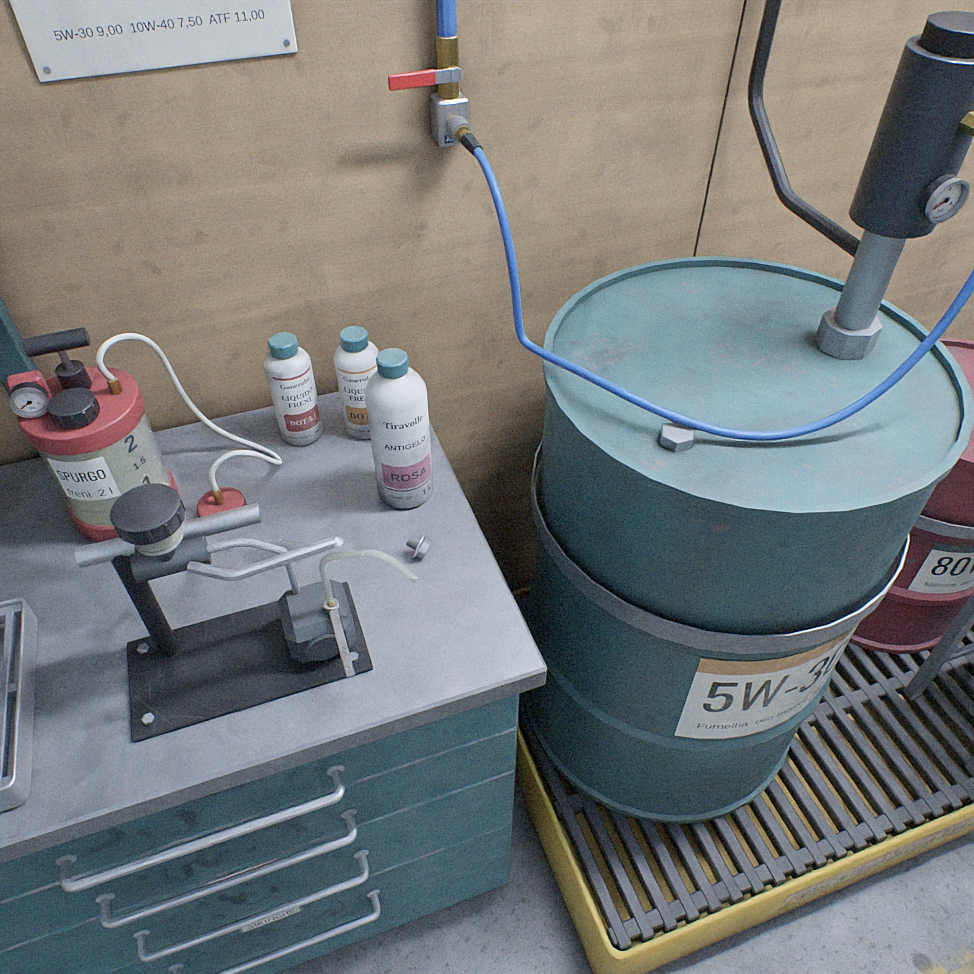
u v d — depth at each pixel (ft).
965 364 5.271
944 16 2.834
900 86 2.919
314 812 3.496
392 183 3.781
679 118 4.068
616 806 5.030
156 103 3.217
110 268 3.598
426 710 3.065
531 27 3.516
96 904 3.383
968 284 2.910
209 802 3.135
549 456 3.808
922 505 3.349
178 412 4.229
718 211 4.553
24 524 3.731
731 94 4.077
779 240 4.862
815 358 3.689
